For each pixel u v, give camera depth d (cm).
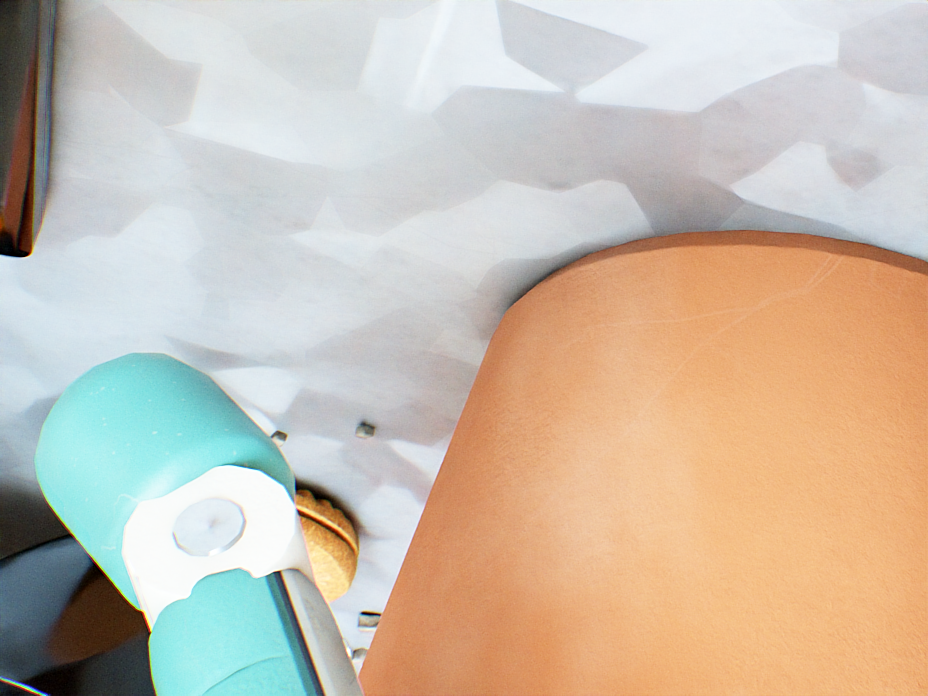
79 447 18.4
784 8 21.5
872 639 21.7
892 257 25.5
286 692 16.1
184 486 18.0
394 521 36.2
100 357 31.5
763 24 21.8
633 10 21.9
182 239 27.7
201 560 17.3
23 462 36.0
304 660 16.5
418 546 25.3
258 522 17.6
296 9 22.6
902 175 24.1
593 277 25.9
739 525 22.5
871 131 23.4
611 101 23.5
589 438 23.8
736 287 24.8
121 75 24.2
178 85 24.2
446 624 23.1
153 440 18.1
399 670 23.3
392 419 32.2
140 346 30.9
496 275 27.5
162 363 19.1
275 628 16.7
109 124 25.2
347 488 35.1
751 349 24.1
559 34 22.4
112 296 29.5
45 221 27.7
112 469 18.1
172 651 16.7
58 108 25.0
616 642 21.7
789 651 21.4
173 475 17.9
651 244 25.9
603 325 25.1
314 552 34.9
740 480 22.9
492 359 26.8
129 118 25.0
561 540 22.9
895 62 22.2
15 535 39.6
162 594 17.0
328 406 32.1
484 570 23.3
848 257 25.2
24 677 34.3
